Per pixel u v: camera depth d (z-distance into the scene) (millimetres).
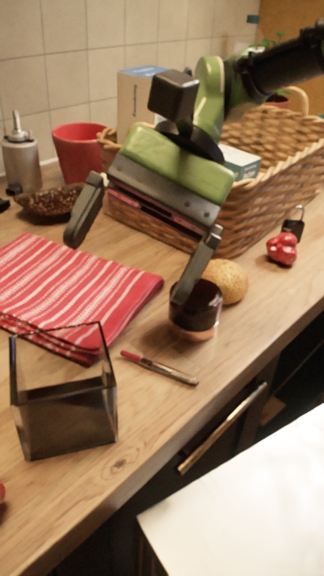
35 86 779
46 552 300
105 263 564
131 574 669
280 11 1108
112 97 920
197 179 341
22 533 307
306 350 1028
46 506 324
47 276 543
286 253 584
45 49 759
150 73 581
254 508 431
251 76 334
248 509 429
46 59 770
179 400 410
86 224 350
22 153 715
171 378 432
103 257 604
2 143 715
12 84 745
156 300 531
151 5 881
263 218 618
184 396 414
